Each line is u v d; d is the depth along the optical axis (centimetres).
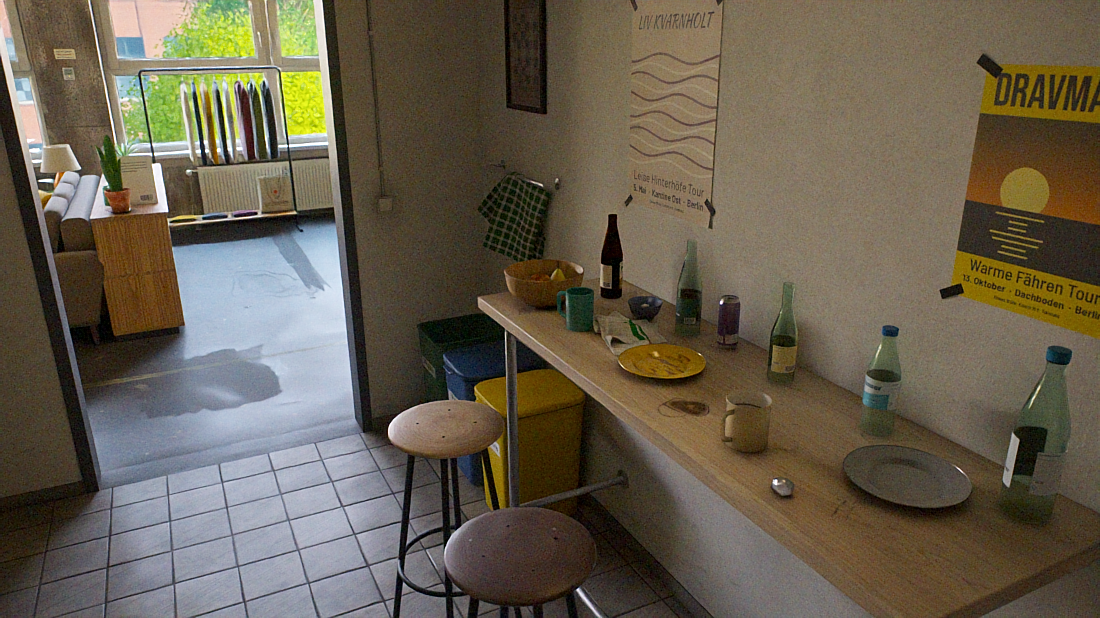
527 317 223.4
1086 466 131.3
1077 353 129.8
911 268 156.6
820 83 170.4
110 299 470.5
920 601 110.0
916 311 157.1
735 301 195.3
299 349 467.9
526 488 287.6
